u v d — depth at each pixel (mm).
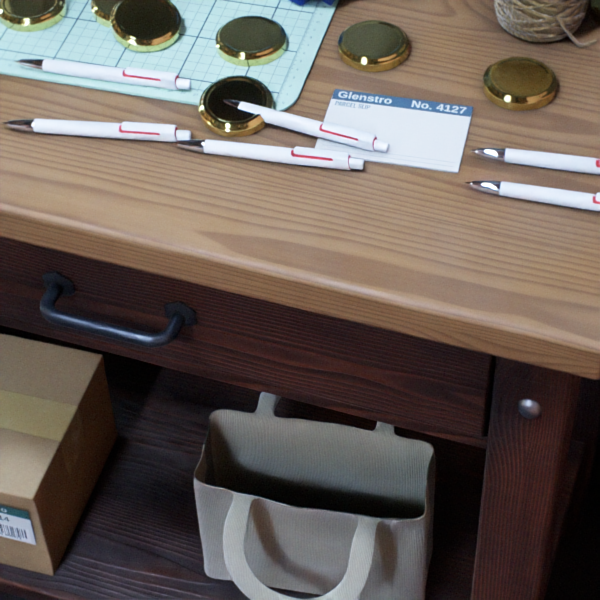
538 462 1101
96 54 1170
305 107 1127
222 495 1445
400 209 1052
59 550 1575
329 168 1082
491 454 1112
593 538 1809
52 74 1155
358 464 1483
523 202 1053
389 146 1092
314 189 1068
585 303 989
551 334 973
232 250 1029
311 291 1016
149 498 1634
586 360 975
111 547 1593
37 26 1188
